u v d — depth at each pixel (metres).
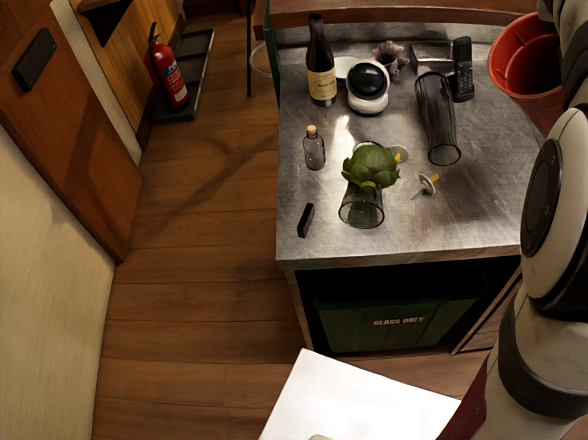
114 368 1.595
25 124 1.161
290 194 0.811
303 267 0.764
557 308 0.108
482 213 0.732
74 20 1.472
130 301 1.750
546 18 0.328
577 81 0.122
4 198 1.122
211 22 2.852
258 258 1.780
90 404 1.489
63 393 1.323
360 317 1.066
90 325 1.590
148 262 1.842
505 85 0.524
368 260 0.739
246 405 1.464
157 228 1.932
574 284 0.096
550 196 0.107
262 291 1.699
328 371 0.643
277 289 1.695
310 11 0.838
